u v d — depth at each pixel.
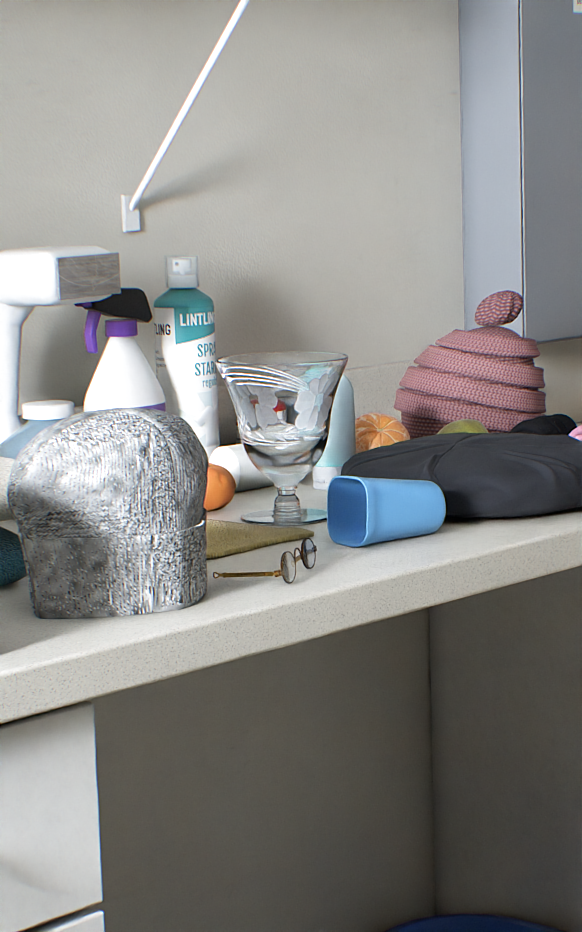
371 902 2.951
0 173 2.356
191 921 2.692
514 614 2.884
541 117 2.898
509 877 2.959
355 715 2.888
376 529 2.058
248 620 1.800
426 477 2.181
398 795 2.972
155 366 2.555
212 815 2.702
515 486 2.170
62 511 1.762
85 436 1.775
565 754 2.867
